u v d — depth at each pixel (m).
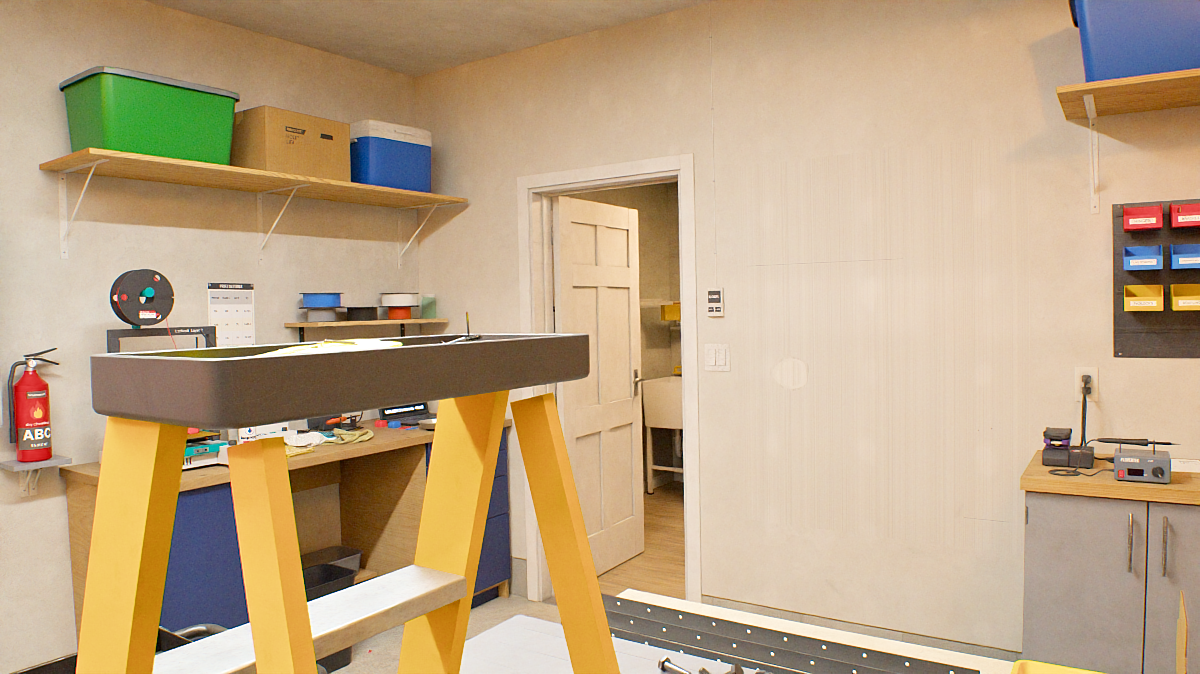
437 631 0.866
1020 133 2.704
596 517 4.306
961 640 2.866
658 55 3.477
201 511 2.668
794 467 3.203
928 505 2.919
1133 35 2.199
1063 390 2.660
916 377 2.929
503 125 3.975
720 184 3.338
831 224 3.085
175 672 0.608
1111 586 2.190
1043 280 2.683
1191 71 2.085
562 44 3.759
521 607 3.875
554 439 0.728
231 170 2.986
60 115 2.852
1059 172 2.642
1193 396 2.450
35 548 2.777
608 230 4.420
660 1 3.313
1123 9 2.204
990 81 2.749
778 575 3.255
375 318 3.850
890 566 3.003
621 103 3.591
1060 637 2.266
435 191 4.249
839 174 3.060
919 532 2.940
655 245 6.439
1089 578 2.221
